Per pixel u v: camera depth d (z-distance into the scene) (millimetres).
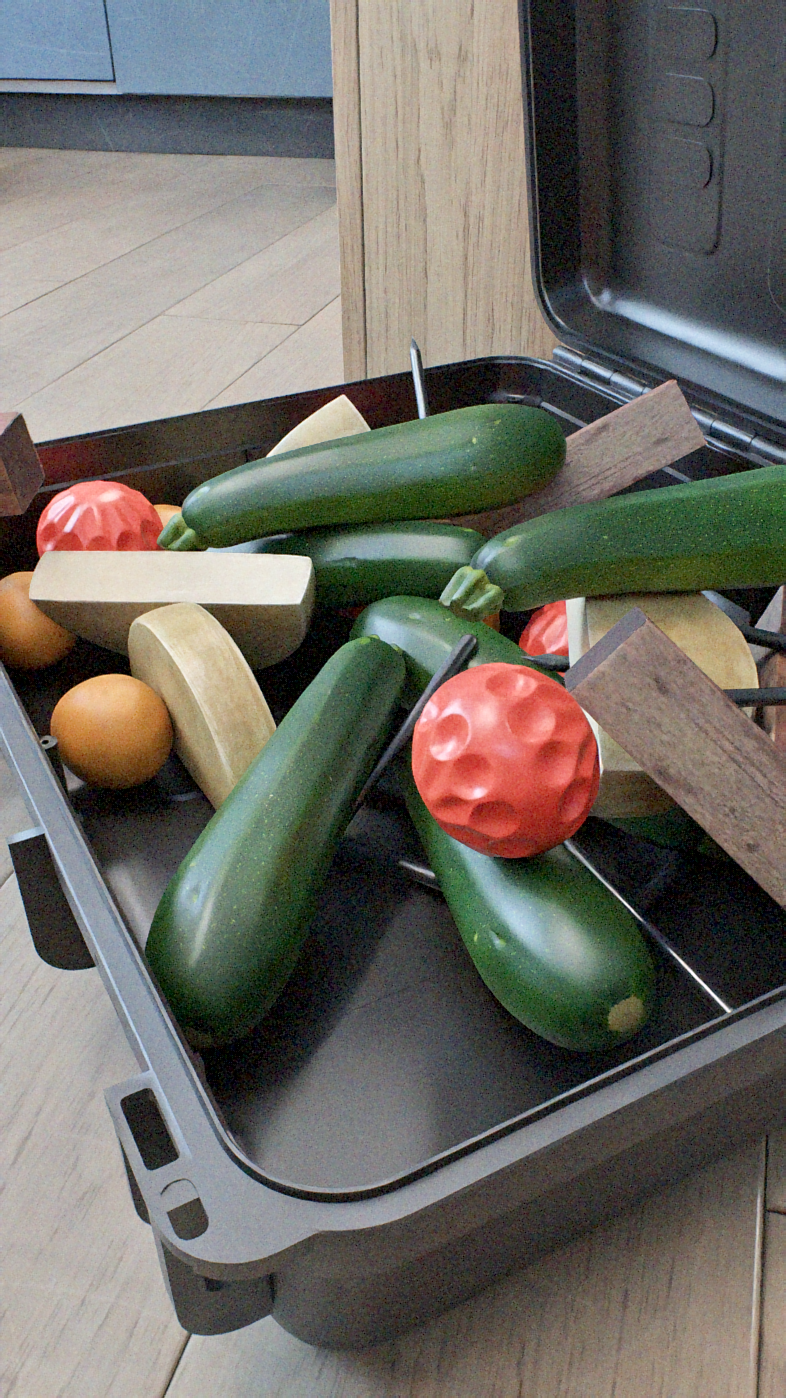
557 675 494
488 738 355
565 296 736
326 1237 254
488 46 729
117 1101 283
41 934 387
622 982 348
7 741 408
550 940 357
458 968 429
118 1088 287
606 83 665
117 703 487
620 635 384
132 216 1534
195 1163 269
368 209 805
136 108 1915
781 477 482
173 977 369
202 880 387
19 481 542
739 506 469
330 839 415
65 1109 385
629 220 693
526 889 374
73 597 550
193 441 673
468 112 753
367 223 810
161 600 537
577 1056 395
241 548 578
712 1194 356
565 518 456
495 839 364
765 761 376
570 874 377
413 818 456
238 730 459
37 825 385
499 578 450
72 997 425
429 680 503
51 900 382
